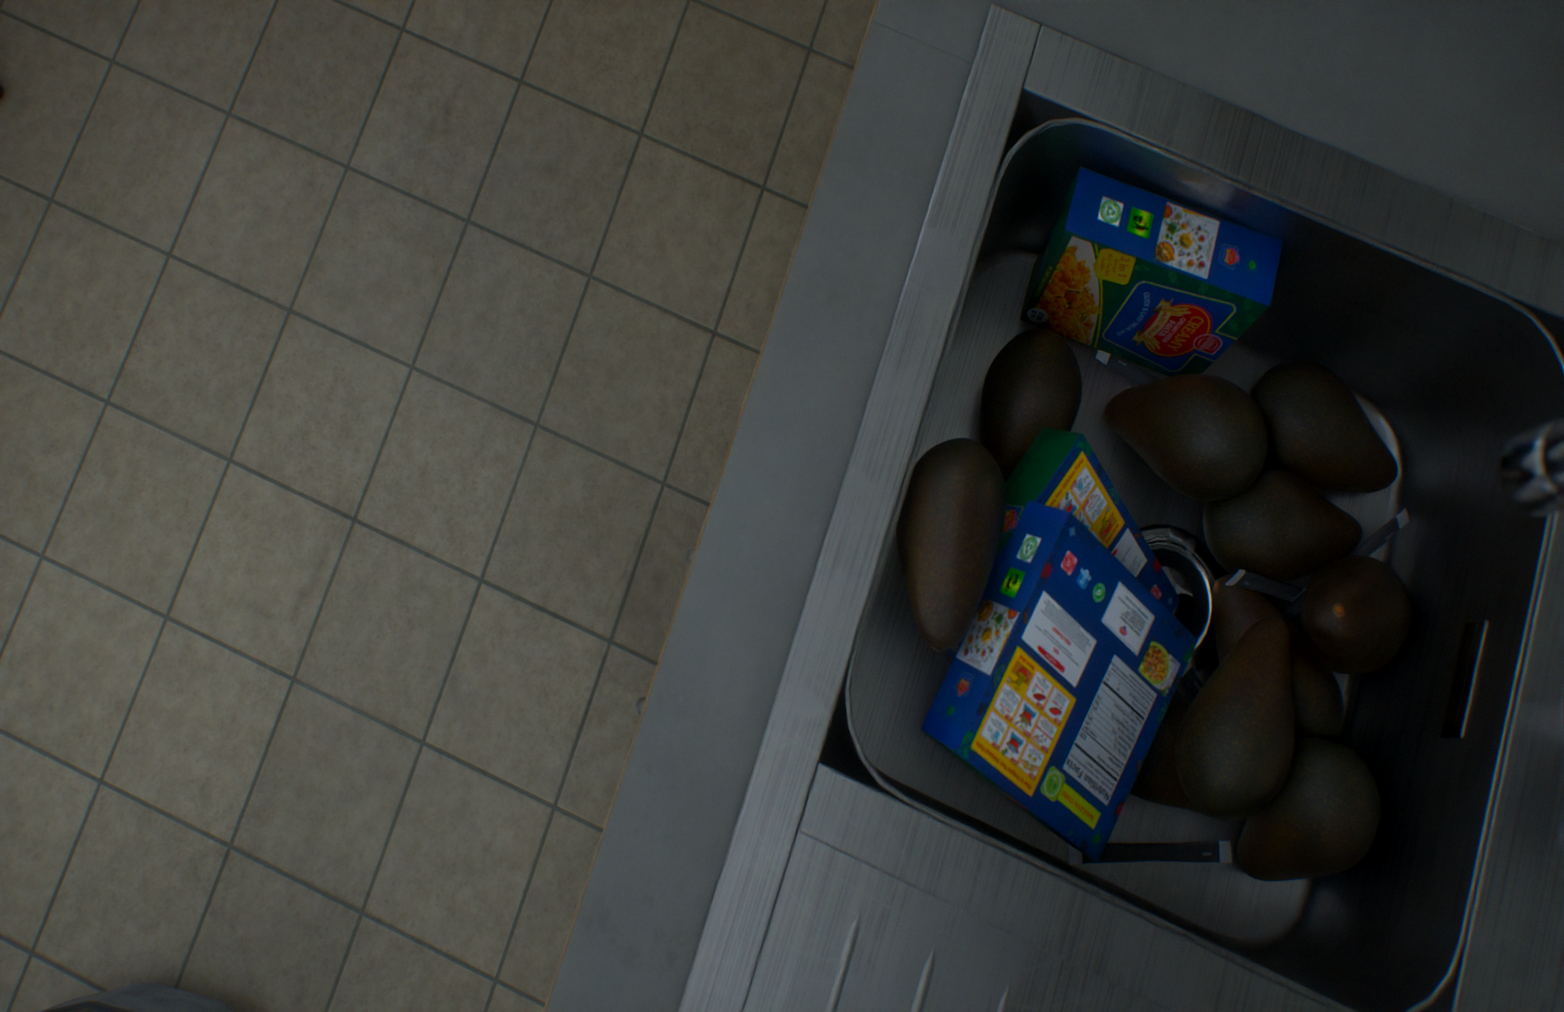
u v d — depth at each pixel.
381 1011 1.419
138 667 1.489
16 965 1.430
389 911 1.438
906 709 0.736
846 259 0.615
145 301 1.569
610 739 1.470
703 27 1.631
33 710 1.481
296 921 1.436
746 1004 0.553
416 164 1.600
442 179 1.596
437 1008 1.419
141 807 1.460
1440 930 0.572
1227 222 0.648
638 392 1.545
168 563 1.511
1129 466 0.761
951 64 0.633
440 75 1.621
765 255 1.575
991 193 0.619
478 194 1.592
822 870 0.563
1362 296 0.661
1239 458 0.668
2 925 1.438
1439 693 0.638
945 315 0.606
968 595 0.579
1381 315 0.670
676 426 1.537
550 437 1.535
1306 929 0.696
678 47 1.626
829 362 0.606
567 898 1.439
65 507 1.524
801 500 0.594
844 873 0.563
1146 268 0.652
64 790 1.464
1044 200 0.714
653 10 1.636
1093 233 0.648
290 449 1.535
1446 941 0.565
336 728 1.475
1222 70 0.632
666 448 1.532
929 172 0.623
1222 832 0.722
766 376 0.605
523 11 1.637
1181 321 0.692
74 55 1.629
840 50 1.624
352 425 1.539
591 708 1.477
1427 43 0.634
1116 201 0.651
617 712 1.476
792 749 0.570
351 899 1.440
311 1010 1.419
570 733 1.472
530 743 1.470
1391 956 0.602
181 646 1.493
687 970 0.557
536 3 1.638
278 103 1.616
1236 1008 0.549
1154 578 0.681
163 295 1.571
